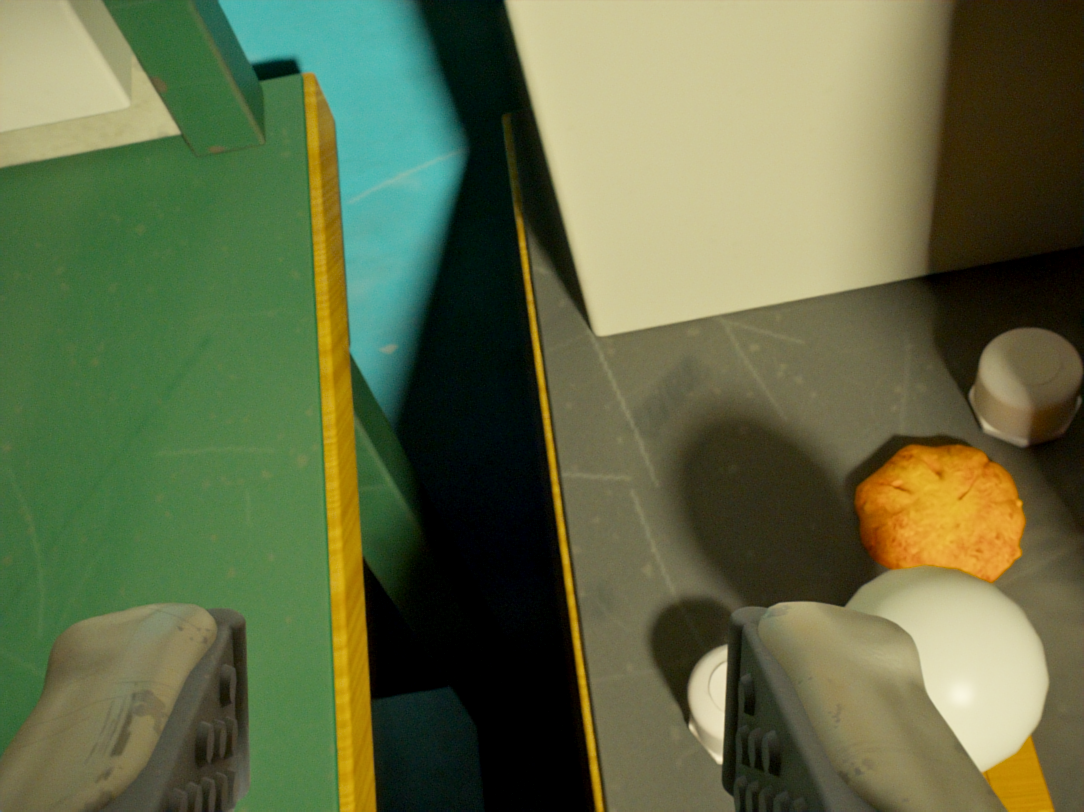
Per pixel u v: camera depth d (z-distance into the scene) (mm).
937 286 602
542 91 485
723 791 521
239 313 591
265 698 512
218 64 588
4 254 625
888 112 514
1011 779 485
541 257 641
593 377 608
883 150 531
